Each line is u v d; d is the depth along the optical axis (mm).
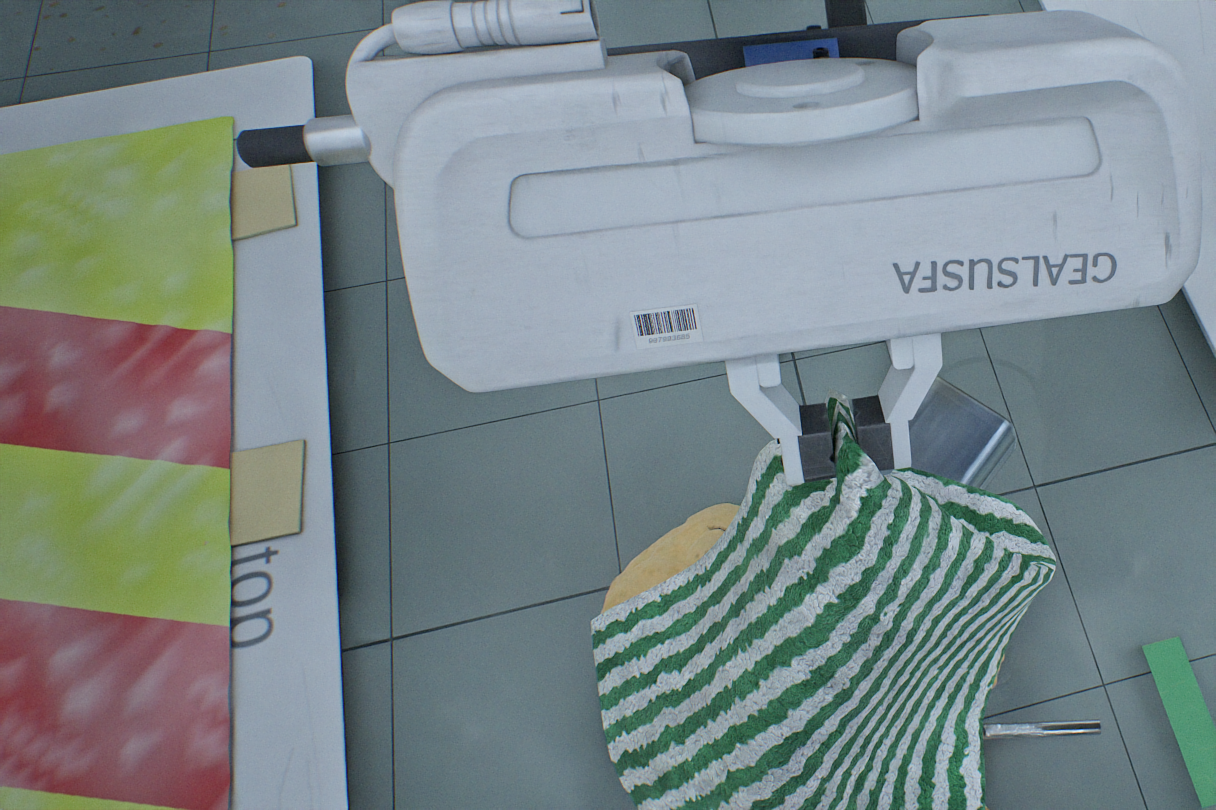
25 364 503
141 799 409
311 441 492
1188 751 443
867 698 342
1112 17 668
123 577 453
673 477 507
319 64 633
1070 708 460
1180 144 257
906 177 257
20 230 543
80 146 572
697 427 521
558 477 503
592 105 234
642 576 435
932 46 245
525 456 508
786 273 260
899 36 272
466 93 231
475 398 523
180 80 603
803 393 533
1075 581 490
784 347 269
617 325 258
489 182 237
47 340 509
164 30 641
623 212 249
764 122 230
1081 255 271
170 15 648
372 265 561
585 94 233
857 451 291
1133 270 276
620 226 250
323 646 444
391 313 546
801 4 682
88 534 462
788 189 253
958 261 266
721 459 513
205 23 646
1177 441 531
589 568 481
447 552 482
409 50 236
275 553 463
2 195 554
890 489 302
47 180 560
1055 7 670
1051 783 443
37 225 545
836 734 343
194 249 542
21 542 457
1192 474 522
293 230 553
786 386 536
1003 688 463
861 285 265
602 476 505
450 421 516
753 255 256
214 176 565
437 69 238
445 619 466
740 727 340
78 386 498
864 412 301
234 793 413
